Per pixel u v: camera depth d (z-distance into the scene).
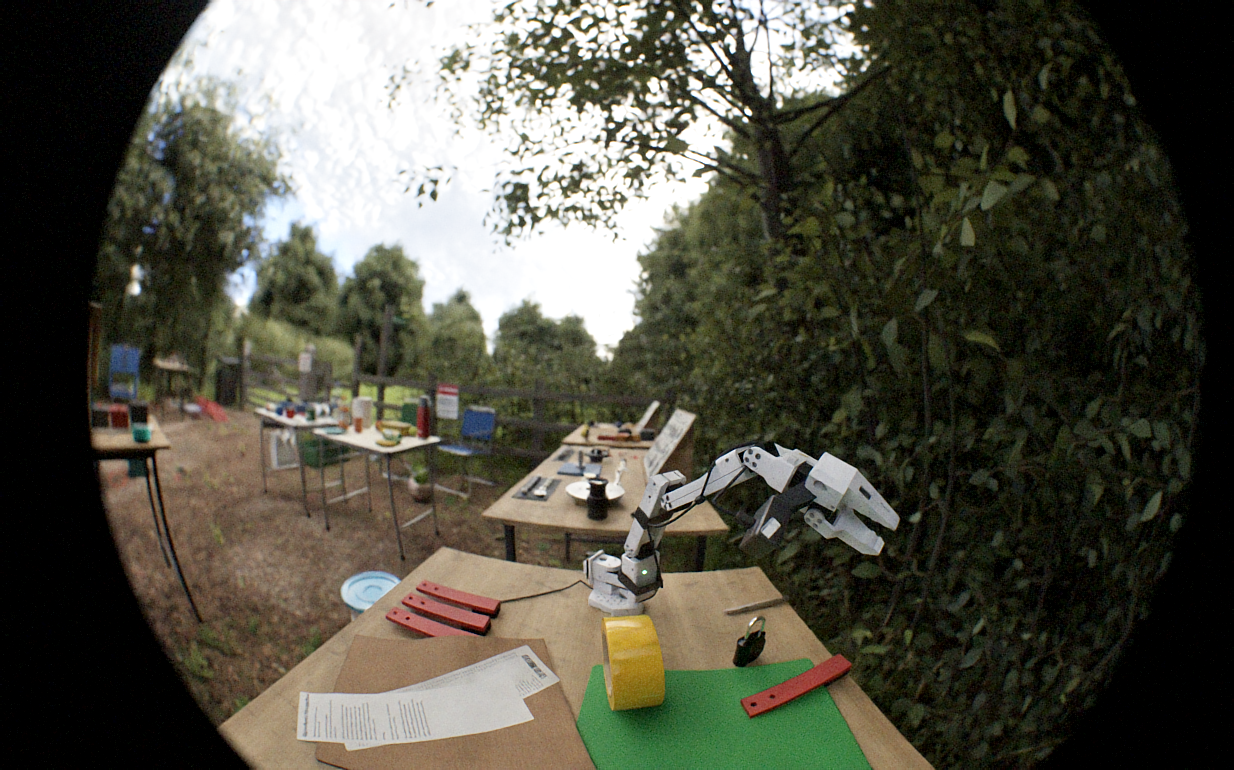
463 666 0.220
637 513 0.403
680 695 0.233
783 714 0.182
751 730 0.168
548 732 0.161
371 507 1.740
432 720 0.128
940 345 0.515
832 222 0.922
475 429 3.104
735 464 0.311
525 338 18.399
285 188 3.258
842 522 0.246
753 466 0.301
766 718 0.181
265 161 2.365
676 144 1.047
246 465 1.311
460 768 0.085
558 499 0.938
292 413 1.350
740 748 0.146
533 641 0.302
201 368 2.148
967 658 0.180
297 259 8.198
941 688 0.224
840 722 0.145
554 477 1.187
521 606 0.388
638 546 0.401
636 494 1.055
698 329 2.846
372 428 1.772
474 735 0.131
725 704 0.213
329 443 2.604
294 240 8.653
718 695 0.228
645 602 0.441
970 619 0.239
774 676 0.247
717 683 0.249
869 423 0.950
